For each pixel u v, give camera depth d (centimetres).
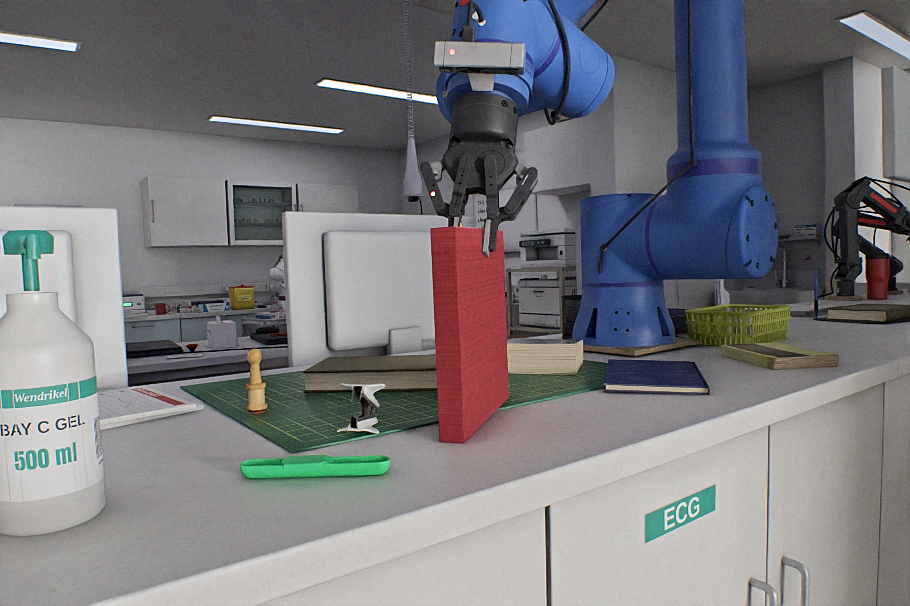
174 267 588.3
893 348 110.0
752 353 99.6
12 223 96.6
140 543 39.3
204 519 43.1
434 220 145.0
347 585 42.8
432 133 639.2
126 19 324.0
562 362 94.1
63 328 42.4
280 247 649.9
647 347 113.4
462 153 69.3
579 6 98.2
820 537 87.7
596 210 118.3
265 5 316.3
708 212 102.5
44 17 314.7
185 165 591.2
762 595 78.0
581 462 53.7
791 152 476.9
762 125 493.9
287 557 38.1
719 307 134.6
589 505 57.5
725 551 72.1
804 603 78.4
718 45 101.9
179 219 558.9
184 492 48.6
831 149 435.0
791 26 364.2
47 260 96.8
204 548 38.4
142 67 401.0
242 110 520.5
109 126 551.0
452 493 47.0
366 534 41.3
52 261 97.2
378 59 407.0
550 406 74.9
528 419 68.9
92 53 370.6
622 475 57.0
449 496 46.4
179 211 558.6
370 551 41.5
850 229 231.9
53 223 100.1
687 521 67.0
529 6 69.8
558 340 98.6
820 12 342.9
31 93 442.5
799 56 419.8
